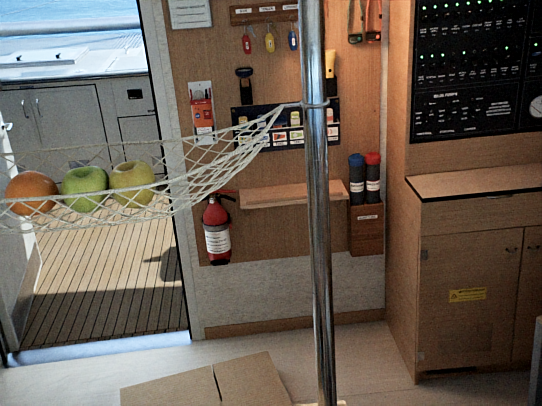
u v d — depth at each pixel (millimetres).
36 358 2961
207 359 2852
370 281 2943
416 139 2358
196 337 2981
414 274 2412
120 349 2967
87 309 3311
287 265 2865
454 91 2292
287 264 2863
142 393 2527
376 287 2960
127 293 3428
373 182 2634
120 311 3267
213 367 2638
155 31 2373
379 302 2998
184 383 2561
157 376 2772
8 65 4810
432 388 2584
